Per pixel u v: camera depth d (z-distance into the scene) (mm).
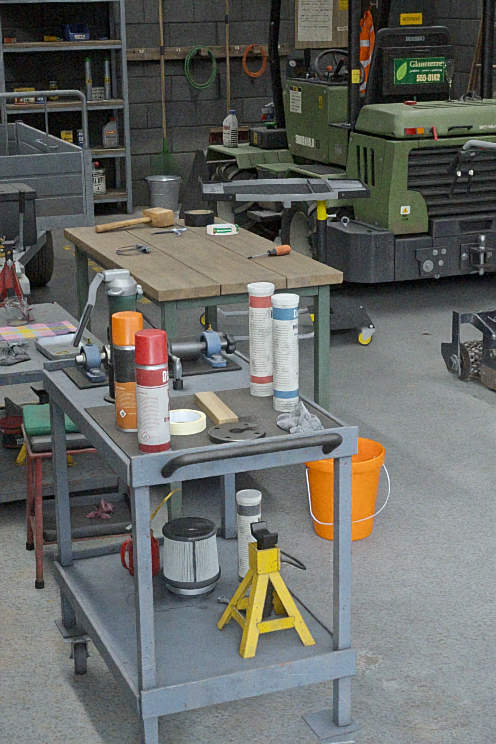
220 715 3231
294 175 7781
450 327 6813
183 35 10507
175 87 10590
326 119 7559
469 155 5908
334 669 2859
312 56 10939
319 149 7695
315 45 10911
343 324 6466
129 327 2716
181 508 4335
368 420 5388
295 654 2893
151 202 10417
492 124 7040
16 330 4765
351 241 6936
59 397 3078
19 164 6841
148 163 10666
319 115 7642
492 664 3450
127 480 2589
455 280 7881
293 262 4452
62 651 3555
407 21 10598
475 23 10157
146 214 5177
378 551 4147
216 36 10611
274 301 2832
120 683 2834
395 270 6992
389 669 3434
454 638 3590
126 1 10280
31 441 3830
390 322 6933
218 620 3054
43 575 4016
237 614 2946
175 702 2737
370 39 10706
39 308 5093
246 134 10840
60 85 10259
